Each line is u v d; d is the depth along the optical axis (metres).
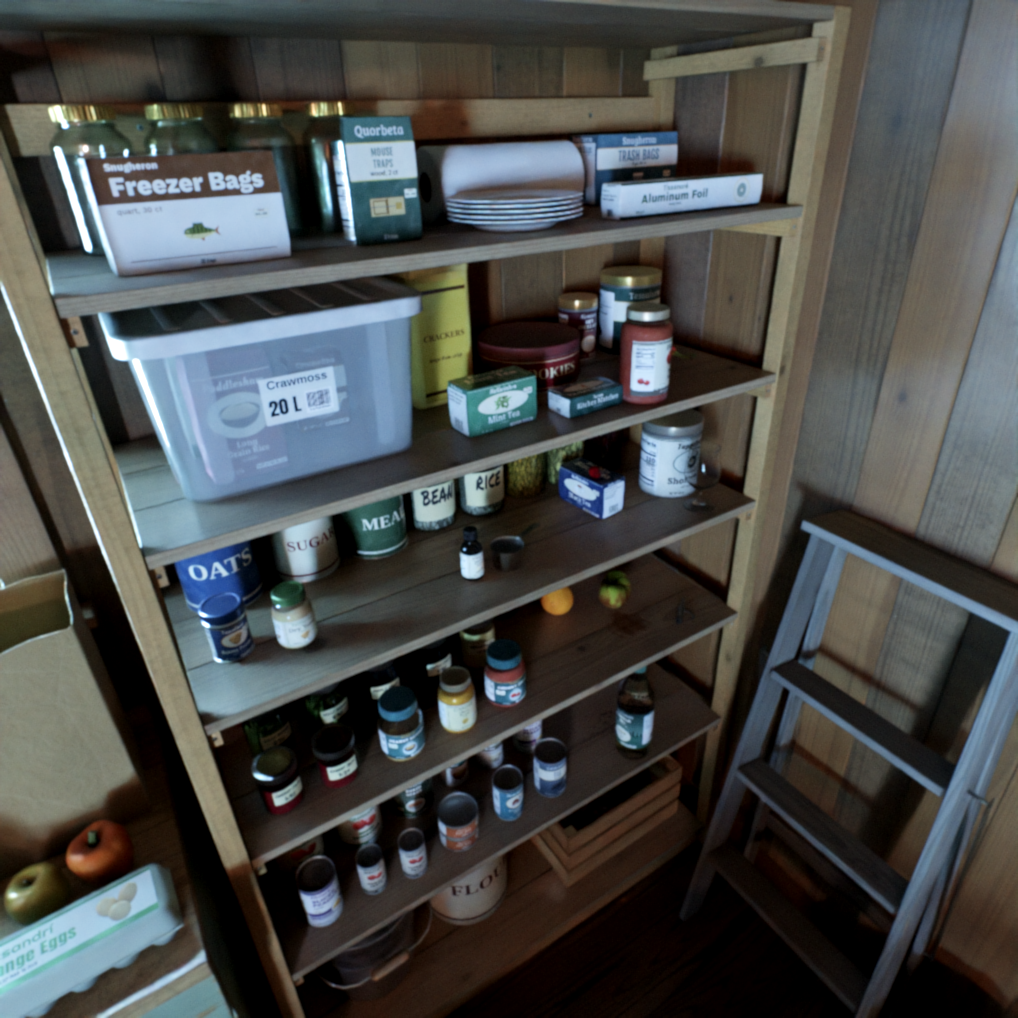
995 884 1.306
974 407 1.095
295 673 1.030
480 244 0.890
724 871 1.633
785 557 1.517
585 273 1.488
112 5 0.731
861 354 1.232
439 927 1.740
